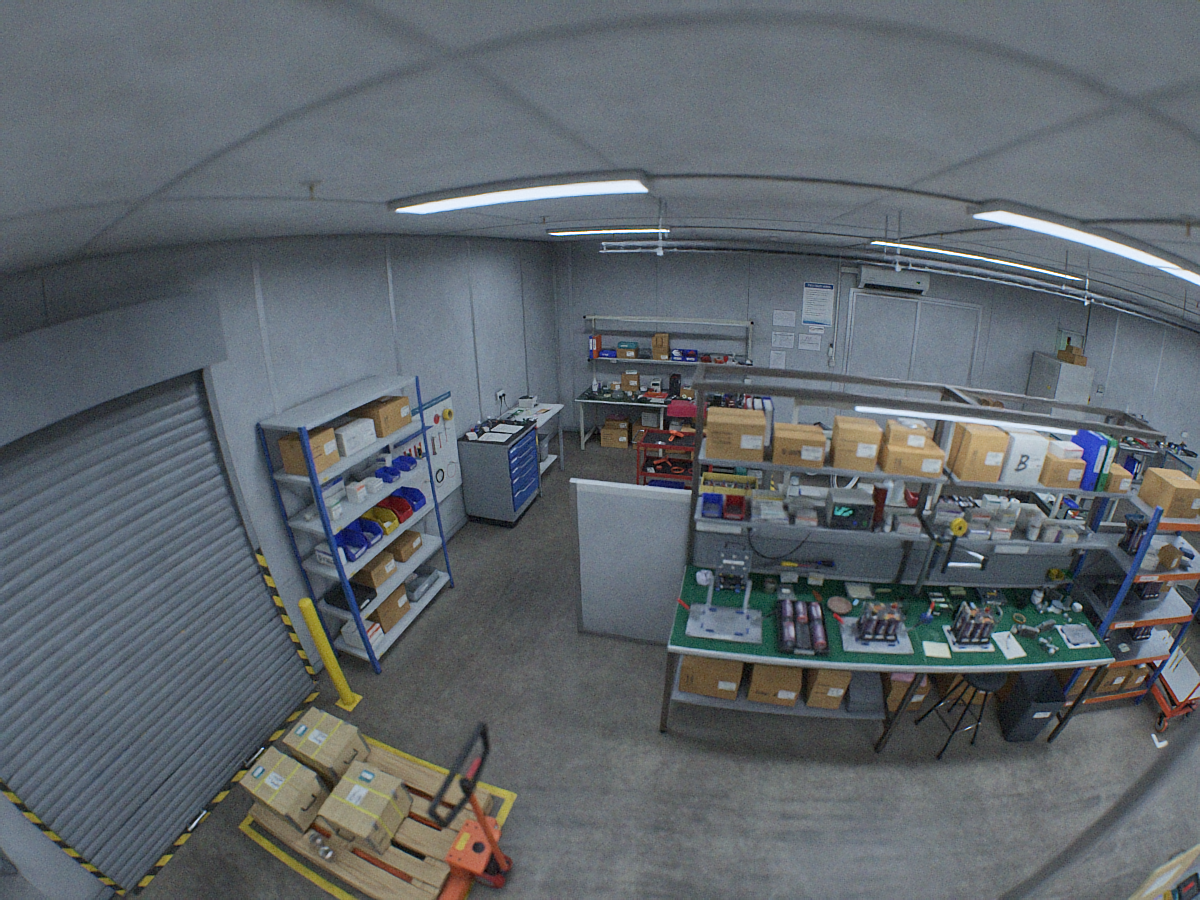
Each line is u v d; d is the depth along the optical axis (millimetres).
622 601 3282
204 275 1956
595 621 3424
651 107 911
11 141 263
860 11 401
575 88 791
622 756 2466
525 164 1483
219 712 2031
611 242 6500
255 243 2242
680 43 582
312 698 2721
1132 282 2260
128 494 1633
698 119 984
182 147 656
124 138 493
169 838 1426
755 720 2641
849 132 936
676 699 2606
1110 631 1913
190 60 369
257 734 2280
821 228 3452
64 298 1207
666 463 5248
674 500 2882
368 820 1643
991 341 5365
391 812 1774
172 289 1781
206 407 2080
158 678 1685
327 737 2054
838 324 6021
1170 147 336
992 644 1962
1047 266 3053
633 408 7336
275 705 2466
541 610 3757
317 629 2466
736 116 938
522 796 2206
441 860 1698
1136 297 3335
